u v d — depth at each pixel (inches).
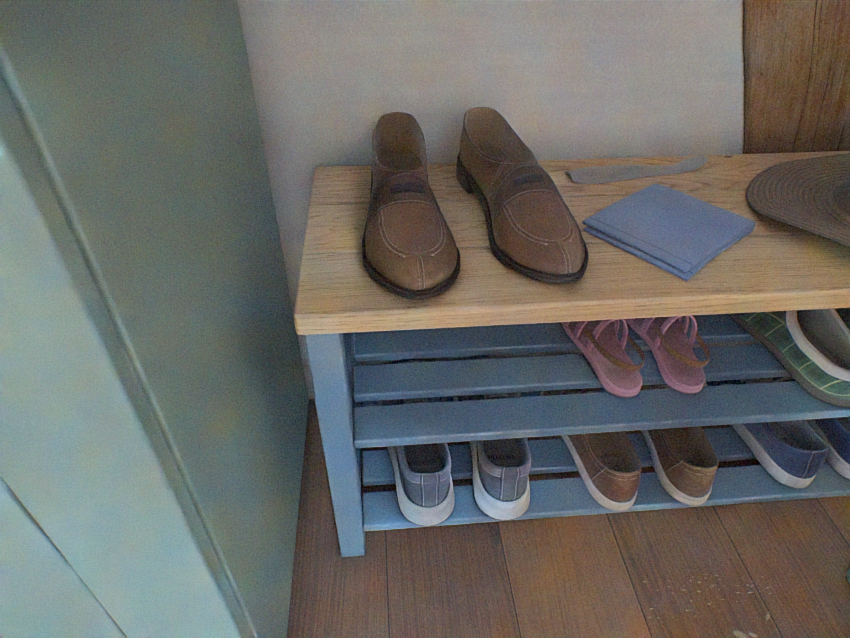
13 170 9.29
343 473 27.33
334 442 25.80
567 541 33.21
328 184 28.43
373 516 31.33
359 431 26.68
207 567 17.75
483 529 33.76
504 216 23.22
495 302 21.21
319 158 30.38
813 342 30.79
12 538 15.82
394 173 23.02
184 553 17.06
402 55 27.44
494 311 21.14
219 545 18.66
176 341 15.70
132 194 13.34
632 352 30.96
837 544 33.19
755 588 31.18
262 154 28.83
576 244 21.94
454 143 30.48
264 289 27.72
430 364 30.14
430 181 28.76
